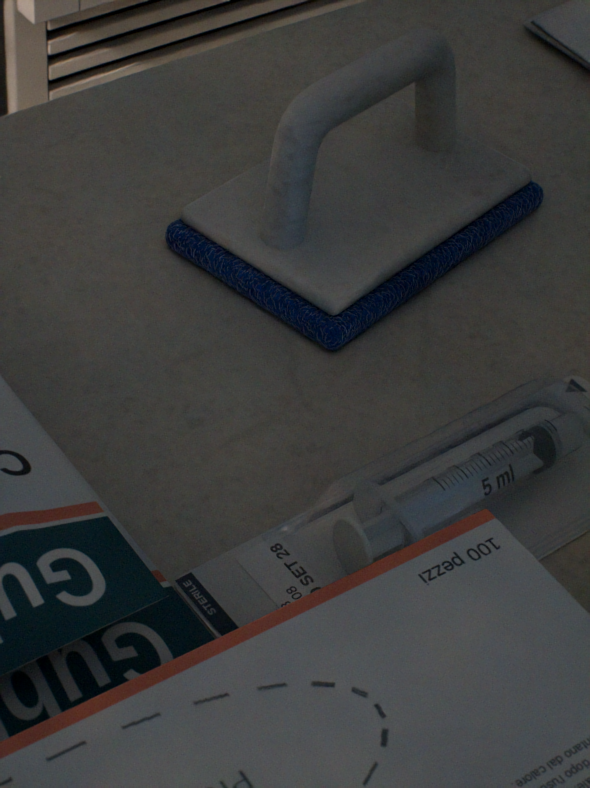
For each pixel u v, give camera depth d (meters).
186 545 0.477
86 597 0.385
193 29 2.283
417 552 0.381
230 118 0.651
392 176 0.597
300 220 0.557
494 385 0.538
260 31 2.358
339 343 0.543
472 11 0.731
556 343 0.557
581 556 0.483
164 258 0.579
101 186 0.610
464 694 0.350
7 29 2.120
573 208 0.618
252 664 0.353
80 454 0.502
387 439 0.516
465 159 0.609
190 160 0.627
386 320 0.560
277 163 0.548
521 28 0.722
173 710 0.342
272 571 0.470
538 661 0.358
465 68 0.692
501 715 0.346
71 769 0.330
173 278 0.571
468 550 0.382
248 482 0.498
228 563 0.471
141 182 0.614
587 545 0.486
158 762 0.332
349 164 0.601
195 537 0.479
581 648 0.362
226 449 0.508
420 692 0.350
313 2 2.415
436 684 0.352
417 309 0.566
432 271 0.571
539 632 0.364
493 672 0.355
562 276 0.585
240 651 0.356
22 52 2.132
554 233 0.605
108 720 0.339
